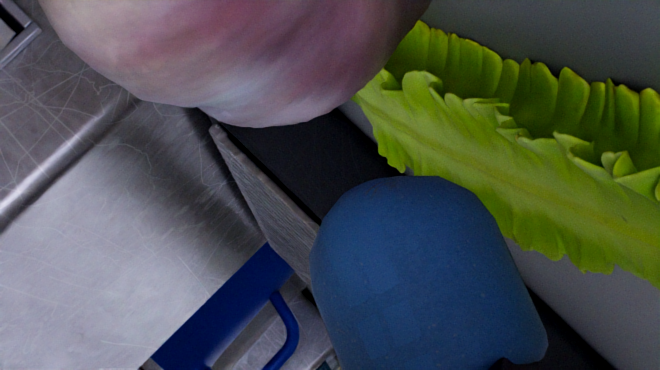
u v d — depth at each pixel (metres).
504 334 0.110
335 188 0.336
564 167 0.164
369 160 0.338
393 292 0.110
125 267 0.430
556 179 0.169
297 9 0.121
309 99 0.133
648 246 0.155
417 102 0.200
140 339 0.558
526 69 0.187
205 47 0.120
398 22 0.133
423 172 0.217
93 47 0.124
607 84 0.167
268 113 0.134
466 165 0.198
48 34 0.310
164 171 0.375
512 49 0.190
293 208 0.341
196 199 0.436
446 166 0.208
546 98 0.182
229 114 0.136
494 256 0.114
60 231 0.339
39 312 0.387
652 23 0.144
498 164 0.186
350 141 0.339
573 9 0.159
